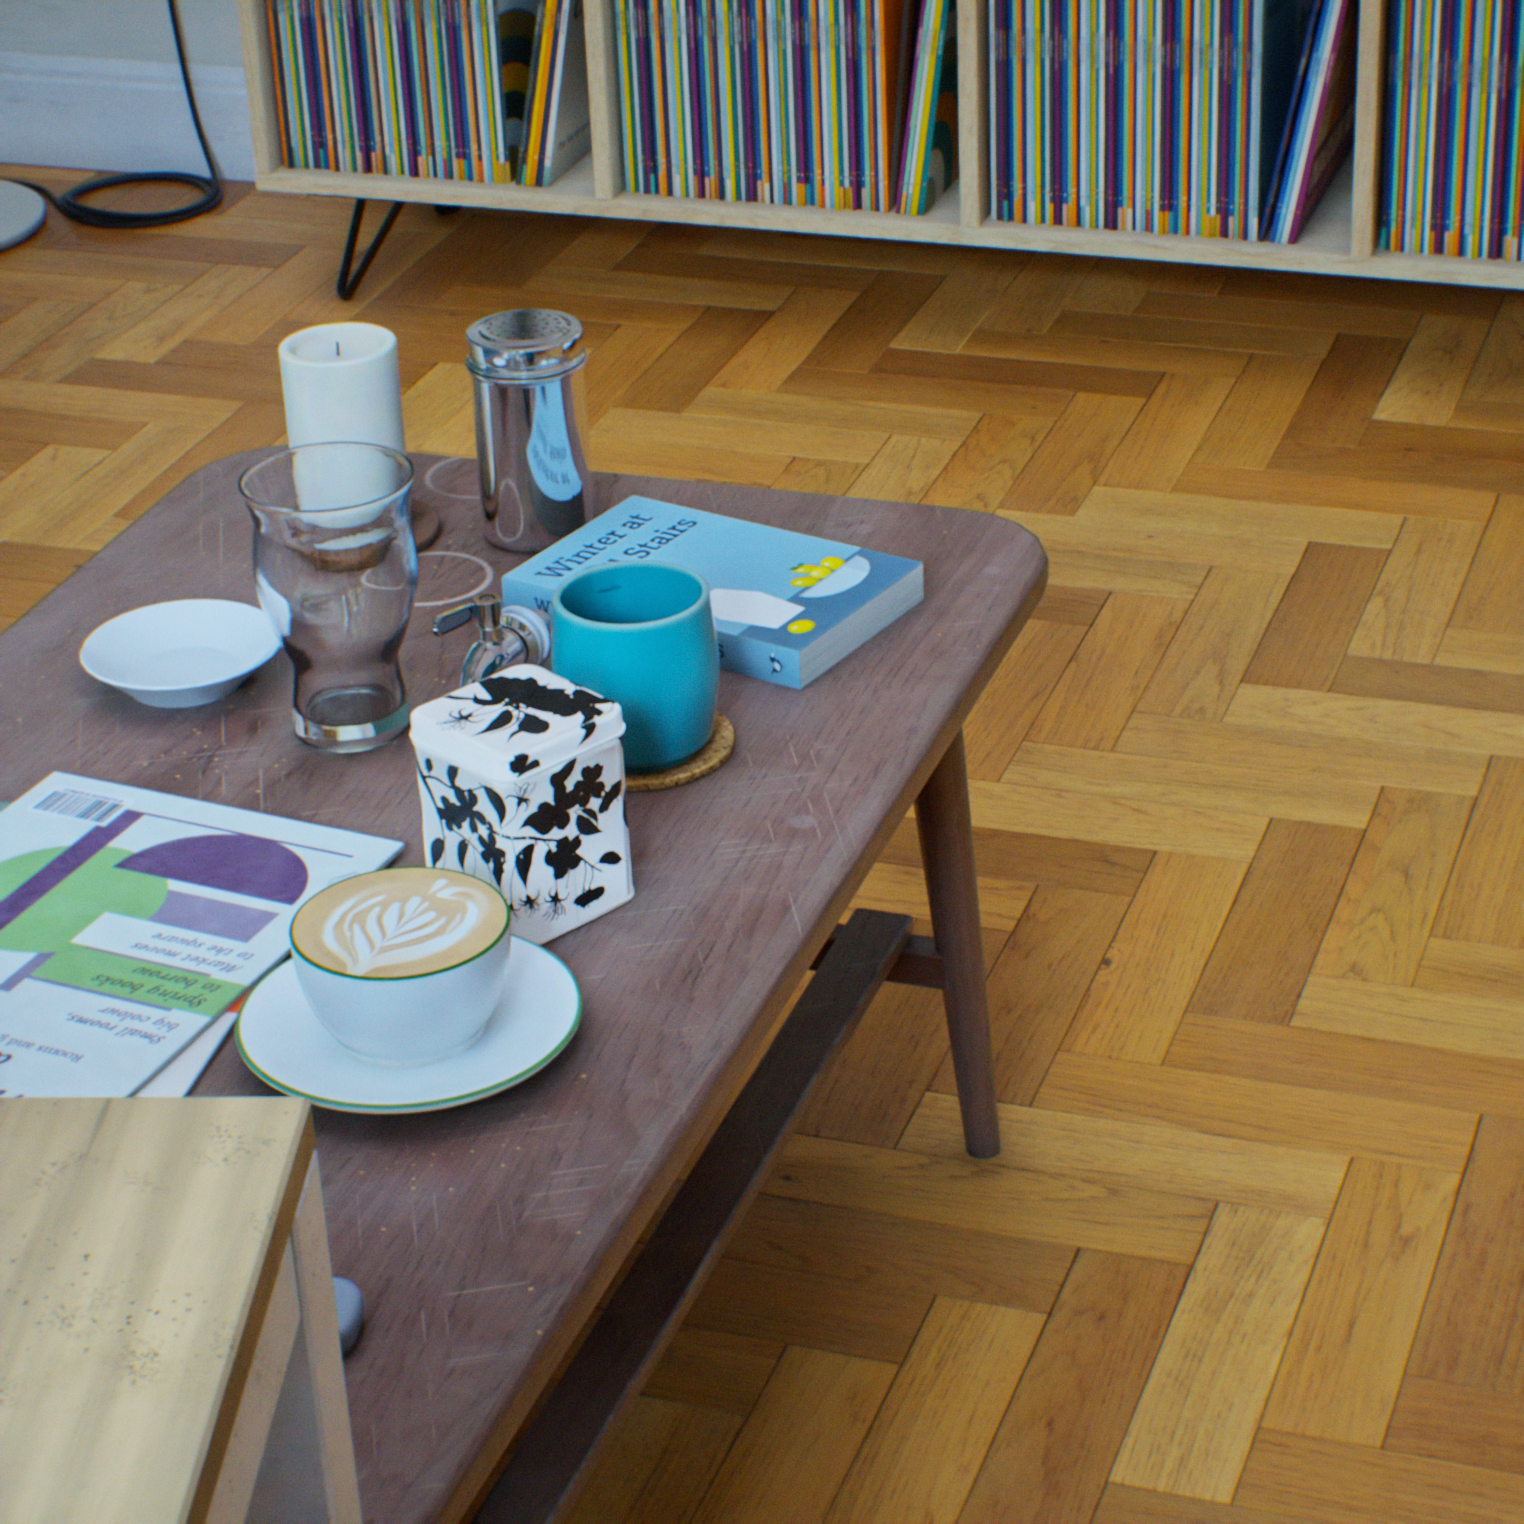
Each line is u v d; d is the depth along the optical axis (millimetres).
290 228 3868
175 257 3800
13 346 3582
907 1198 2207
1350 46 3262
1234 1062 2329
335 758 1850
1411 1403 2010
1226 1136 2255
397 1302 1429
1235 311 3537
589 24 3379
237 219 3902
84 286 3731
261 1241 892
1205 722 2758
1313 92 3200
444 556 2071
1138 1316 2091
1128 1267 2135
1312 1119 2267
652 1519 1945
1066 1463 1975
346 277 3666
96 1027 1608
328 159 3567
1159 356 3439
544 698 1674
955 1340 2077
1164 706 2784
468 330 2036
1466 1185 2196
